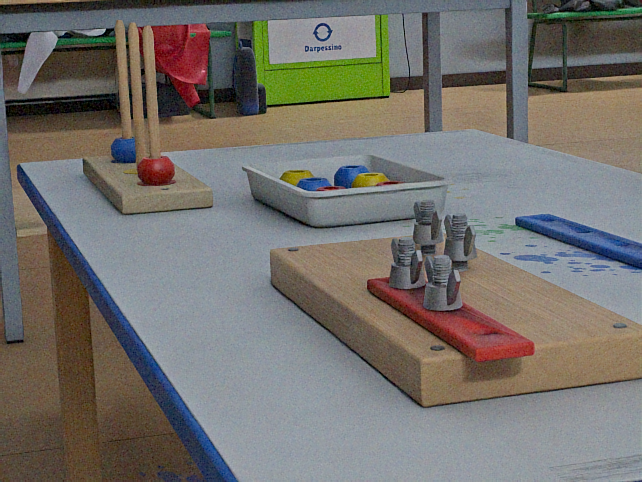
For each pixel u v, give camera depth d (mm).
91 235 1276
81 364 1768
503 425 725
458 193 1424
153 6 3037
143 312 988
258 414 757
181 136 6605
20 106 7777
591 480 646
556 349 772
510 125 3336
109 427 2492
